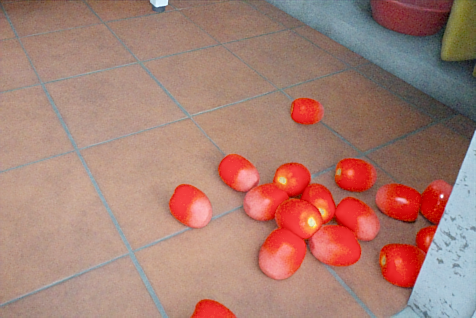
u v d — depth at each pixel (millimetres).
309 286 664
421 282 618
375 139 974
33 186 810
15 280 649
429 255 602
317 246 683
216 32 1393
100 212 767
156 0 1480
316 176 868
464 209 551
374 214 734
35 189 804
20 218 746
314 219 691
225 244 723
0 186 805
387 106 1087
